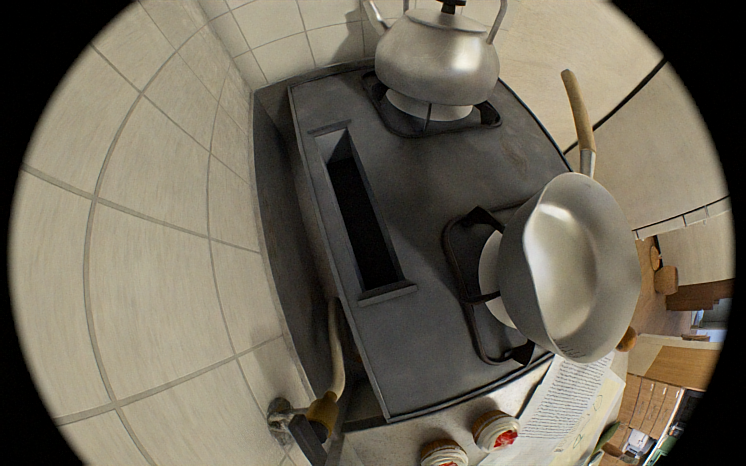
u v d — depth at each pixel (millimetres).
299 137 281
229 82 207
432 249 251
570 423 182
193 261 123
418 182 265
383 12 193
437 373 227
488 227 252
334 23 206
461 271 245
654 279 943
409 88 217
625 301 124
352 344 413
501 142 273
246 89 276
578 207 175
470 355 229
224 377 110
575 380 202
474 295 240
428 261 249
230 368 121
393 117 285
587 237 186
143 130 73
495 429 168
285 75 303
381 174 269
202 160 151
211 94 161
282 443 120
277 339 206
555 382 207
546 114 571
